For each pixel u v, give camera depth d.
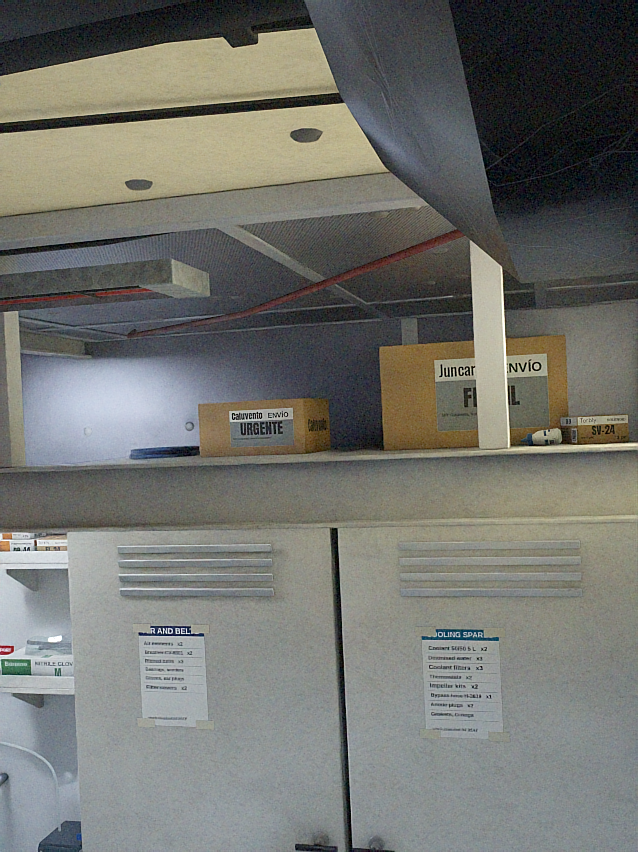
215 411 2.006
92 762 1.946
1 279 1.120
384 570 1.780
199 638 1.879
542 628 1.707
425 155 0.111
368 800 1.797
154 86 0.661
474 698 1.741
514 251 0.121
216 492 1.330
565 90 0.089
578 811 1.697
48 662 2.337
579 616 1.690
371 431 2.290
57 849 2.332
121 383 2.458
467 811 1.749
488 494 1.232
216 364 2.389
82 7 0.103
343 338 2.303
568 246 0.118
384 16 0.093
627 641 1.670
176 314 1.992
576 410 2.165
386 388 1.908
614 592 1.674
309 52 0.613
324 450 2.066
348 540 1.797
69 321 2.027
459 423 1.877
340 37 0.106
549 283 1.781
